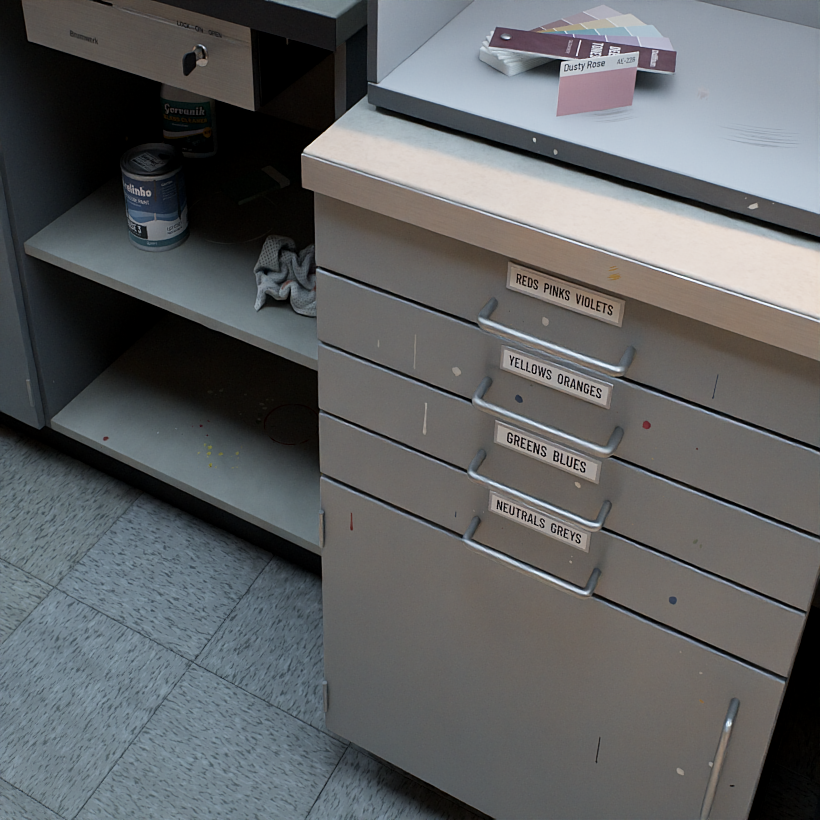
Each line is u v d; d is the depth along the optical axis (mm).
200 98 2088
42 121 1888
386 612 1459
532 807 1497
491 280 1137
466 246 1133
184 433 2091
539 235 1069
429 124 1211
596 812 1438
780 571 1128
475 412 1228
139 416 2122
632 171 1110
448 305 1178
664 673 1269
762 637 1178
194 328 2330
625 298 1071
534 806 1494
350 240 1202
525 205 1092
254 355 2269
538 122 1154
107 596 1964
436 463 1292
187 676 1845
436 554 1362
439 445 1277
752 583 1152
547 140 1140
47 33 1628
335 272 1242
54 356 2072
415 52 1271
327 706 1618
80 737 1755
